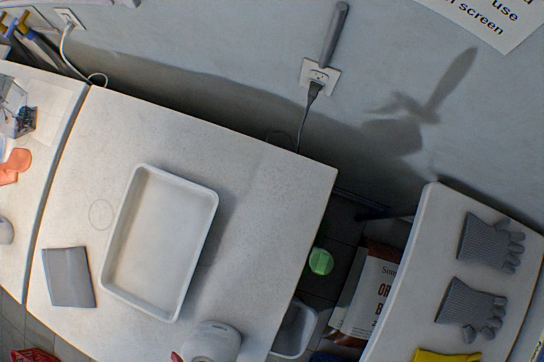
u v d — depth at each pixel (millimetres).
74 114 766
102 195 721
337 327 1527
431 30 342
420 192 1091
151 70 884
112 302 687
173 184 722
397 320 753
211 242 710
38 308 676
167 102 1187
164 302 687
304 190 727
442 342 742
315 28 451
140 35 661
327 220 1682
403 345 743
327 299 1628
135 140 740
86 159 733
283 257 707
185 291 651
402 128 669
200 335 568
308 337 1278
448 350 737
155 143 739
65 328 672
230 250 708
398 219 1684
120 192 723
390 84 521
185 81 890
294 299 1468
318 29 451
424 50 389
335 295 1631
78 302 665
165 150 737
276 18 460
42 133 742
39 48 801
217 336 584
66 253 686
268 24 484
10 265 690
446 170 783
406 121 629
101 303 686
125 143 739
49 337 1559
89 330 675
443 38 344
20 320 1563
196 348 519
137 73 950
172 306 686
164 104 1232
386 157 894
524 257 772
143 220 711
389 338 747
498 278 765
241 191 725
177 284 693
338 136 889
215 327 634
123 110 750
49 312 677
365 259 1571
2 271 686
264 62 624
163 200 717
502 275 766
